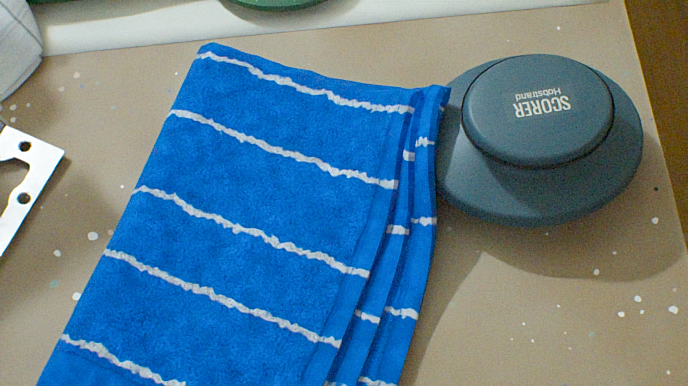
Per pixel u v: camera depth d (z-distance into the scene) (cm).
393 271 63.0
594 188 63.2
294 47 70.8
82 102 69.3
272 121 66.8
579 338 62.9
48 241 65.5
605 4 72.0
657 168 67.2
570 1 72.1
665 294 64.0
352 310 61.9
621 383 61.8
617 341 62.8
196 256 63.3
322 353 61.0
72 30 71.4
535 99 62.2
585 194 63.1
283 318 61.8
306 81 67.7
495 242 65.3
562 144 61.2
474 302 63.8
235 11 71.9
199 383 60.3
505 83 62.7
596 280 64.3
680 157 151.2
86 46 70.9
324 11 71.8
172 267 62.9
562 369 62.2
